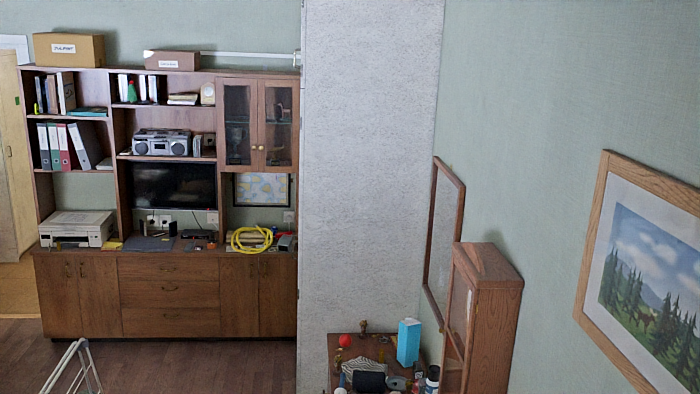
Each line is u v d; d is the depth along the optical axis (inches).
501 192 67.33
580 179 48.33
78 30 152.66
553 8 54.06
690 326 33.48
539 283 56.27
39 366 153.70
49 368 153.06
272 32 156.98
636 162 39.64
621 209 40.86
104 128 160.13
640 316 38.40
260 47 157.93
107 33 153.50
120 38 154.16
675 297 34.85
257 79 159.55
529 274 58.76
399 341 102.21
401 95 99.43
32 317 177.00
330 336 110.38
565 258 50.84
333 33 95.28
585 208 47.40
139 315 161.70
